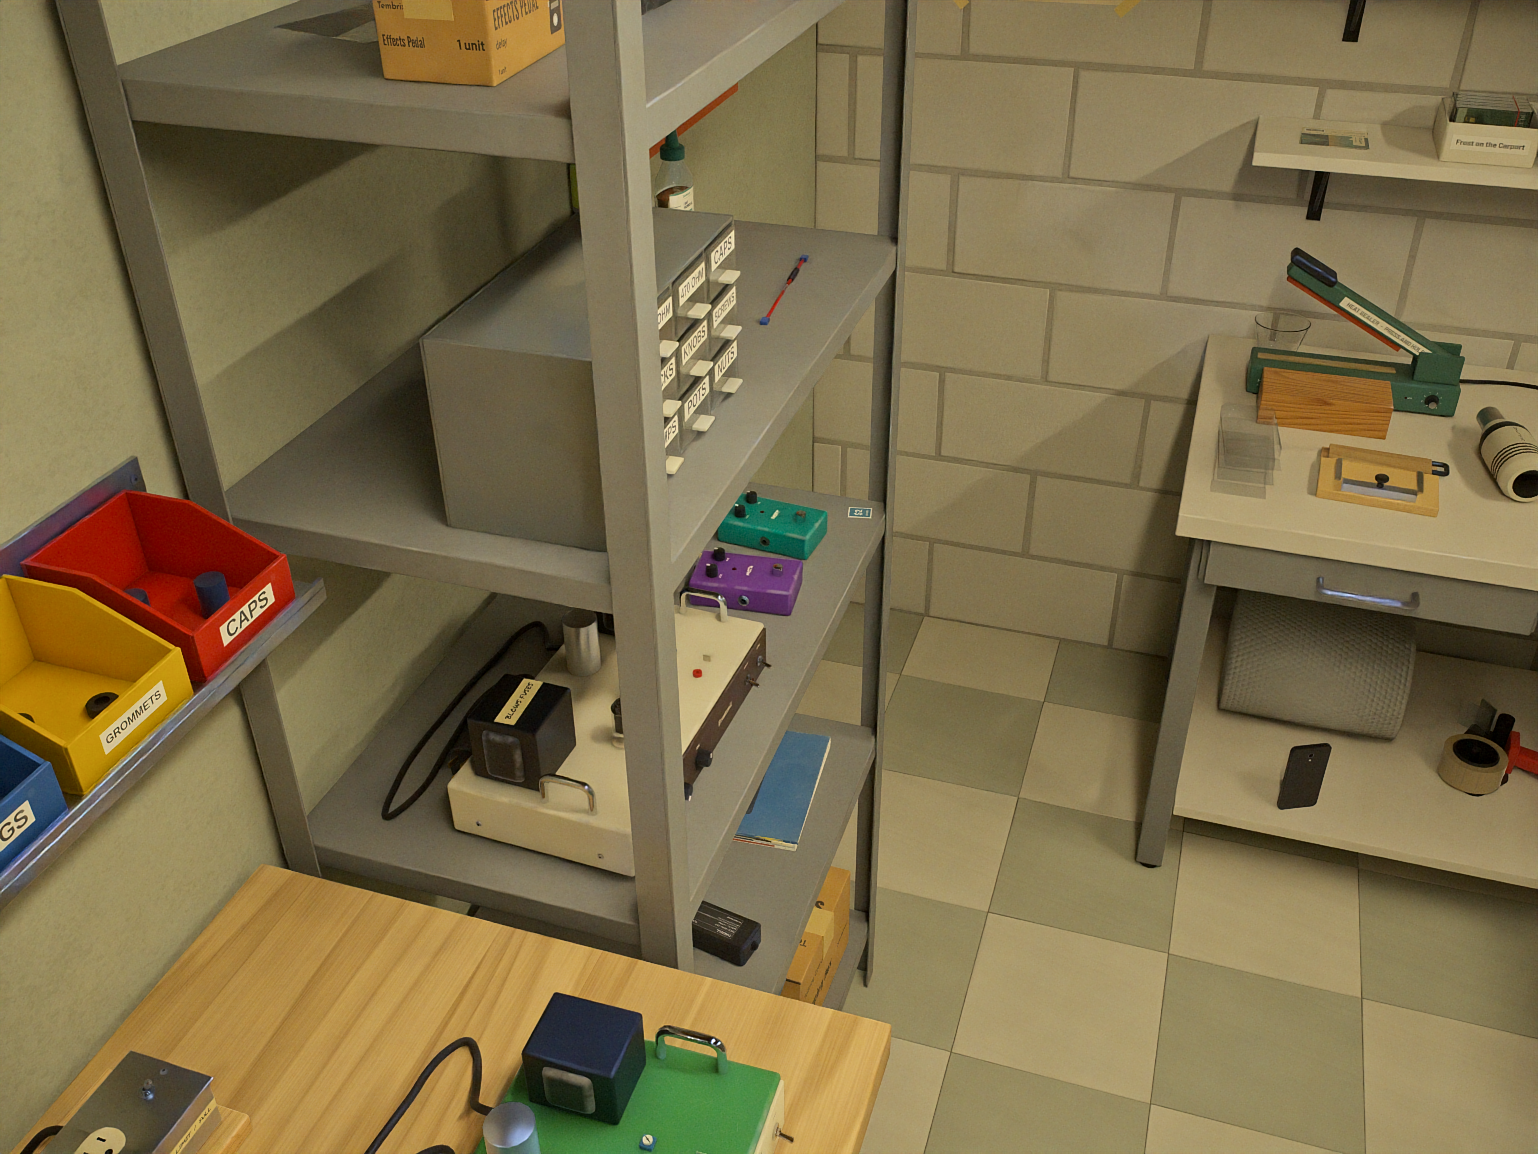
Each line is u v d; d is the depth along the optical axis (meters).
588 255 0.900
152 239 1.004
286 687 1.328
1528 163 2.158
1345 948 2.376
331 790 1.391
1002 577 3.072
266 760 1.277
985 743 2.823
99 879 1.127
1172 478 2.824
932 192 2.671
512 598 1.669
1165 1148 2.063
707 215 1.245
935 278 2.759
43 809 0.858
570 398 1.016
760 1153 0.992
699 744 1.372
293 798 1.294
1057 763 2.772
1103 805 2.671
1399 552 2.014
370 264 1.346
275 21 1.088
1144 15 2.395
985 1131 2.089
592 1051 0.986
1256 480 2.171
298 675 1.344
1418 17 2.271
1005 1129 2.091
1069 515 2.941
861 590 3.208
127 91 0.949
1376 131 2.332
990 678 3.001
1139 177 2.537
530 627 1.609
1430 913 2.439
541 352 1.006
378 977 1.195
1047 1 2.429
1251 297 2.587
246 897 1.273
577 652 1.419
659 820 1.156
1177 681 2.303
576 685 1.423
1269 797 2.453
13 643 0.985
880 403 1.775
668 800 1.143
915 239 2.730
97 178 1.005
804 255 1.586
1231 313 2.613
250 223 1.170
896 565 3.142
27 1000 1.072
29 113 0.939
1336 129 2.338
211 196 1.120
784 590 1.618
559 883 1.284
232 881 1.297
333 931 1.238
